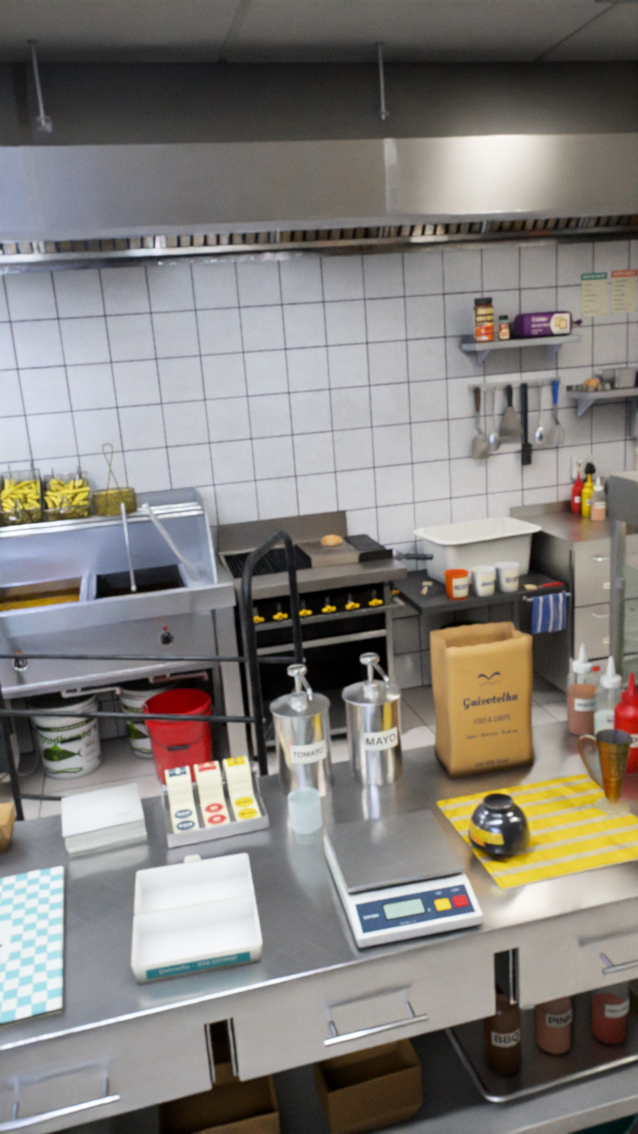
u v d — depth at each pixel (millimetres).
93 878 1600
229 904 1449
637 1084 1600
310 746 1790
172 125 2821
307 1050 1372
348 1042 1335
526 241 4216
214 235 3699
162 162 2789
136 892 1491
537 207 3123
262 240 3772
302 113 2937
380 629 4018
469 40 2966
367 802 1791
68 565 4004
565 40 3032
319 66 3058
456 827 1674
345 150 2918
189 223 2851
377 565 3840
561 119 3122
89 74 2869
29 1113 1276
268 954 1365
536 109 3126
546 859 1553
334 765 1958
